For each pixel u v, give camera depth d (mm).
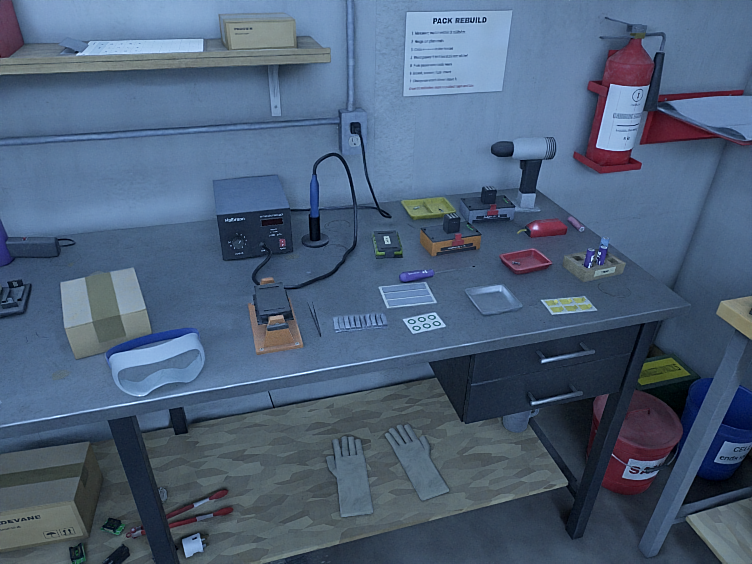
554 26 1569
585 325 1179
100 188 1450
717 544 1542
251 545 1514
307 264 1359
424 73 1530
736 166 1937
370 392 2021
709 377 2176
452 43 1509
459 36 1505
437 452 1795
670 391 2130
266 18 1218
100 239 1447
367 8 1406
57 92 1311
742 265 1968
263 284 1161
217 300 1222
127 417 1018
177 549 1489
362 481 1682
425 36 1479
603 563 1679
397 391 2028
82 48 1172
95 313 1044
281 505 1620
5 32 1115
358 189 1659
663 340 2387
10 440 1771
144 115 1390
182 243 1437
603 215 1981
